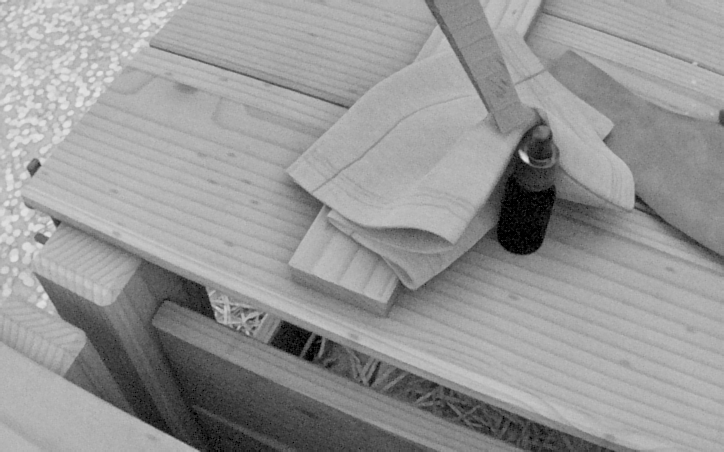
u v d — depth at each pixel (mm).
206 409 652
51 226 1641
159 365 580
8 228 1639
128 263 501
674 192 492
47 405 426
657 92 562
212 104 558
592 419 419
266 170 522
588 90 548
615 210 470
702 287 465
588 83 552
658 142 517
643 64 579
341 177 489
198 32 603
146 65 584
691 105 555
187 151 533
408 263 444
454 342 449
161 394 599
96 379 499
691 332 448
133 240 491
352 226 464
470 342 448
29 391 431
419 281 443
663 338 446
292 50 588
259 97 561
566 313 458
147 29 2005
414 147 484
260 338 877
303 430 569
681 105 554
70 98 1866
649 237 488
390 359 450
